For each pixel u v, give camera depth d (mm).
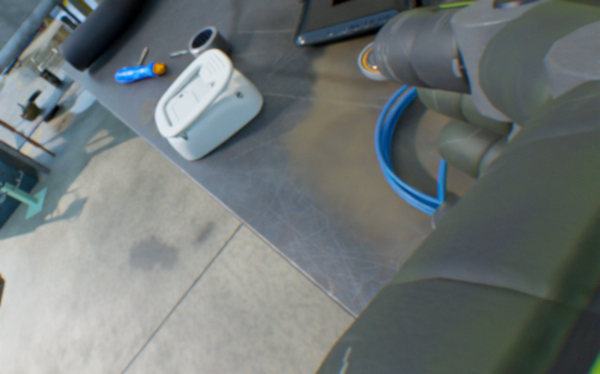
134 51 510
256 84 278
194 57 374
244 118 256
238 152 249
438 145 78
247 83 262
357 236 164
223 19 376
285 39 284
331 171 192
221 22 375
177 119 275
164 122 282
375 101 197
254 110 254
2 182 2414
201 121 257
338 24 233
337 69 229
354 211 172
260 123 250
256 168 230
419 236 148
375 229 161
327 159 198
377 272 151
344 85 218
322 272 166
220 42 324
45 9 2326
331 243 171
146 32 519
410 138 173
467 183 146
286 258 183
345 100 211
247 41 321
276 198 207
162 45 451
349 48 232
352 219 170
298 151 214
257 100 256
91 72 597
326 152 201
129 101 425
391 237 155
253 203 216
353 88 212
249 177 230
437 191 152
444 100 63
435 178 156
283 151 222
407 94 177
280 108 245
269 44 295
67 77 2754
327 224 177
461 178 149
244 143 250
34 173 2842
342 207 177
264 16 324
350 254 162
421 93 68
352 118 201
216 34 321
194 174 269
